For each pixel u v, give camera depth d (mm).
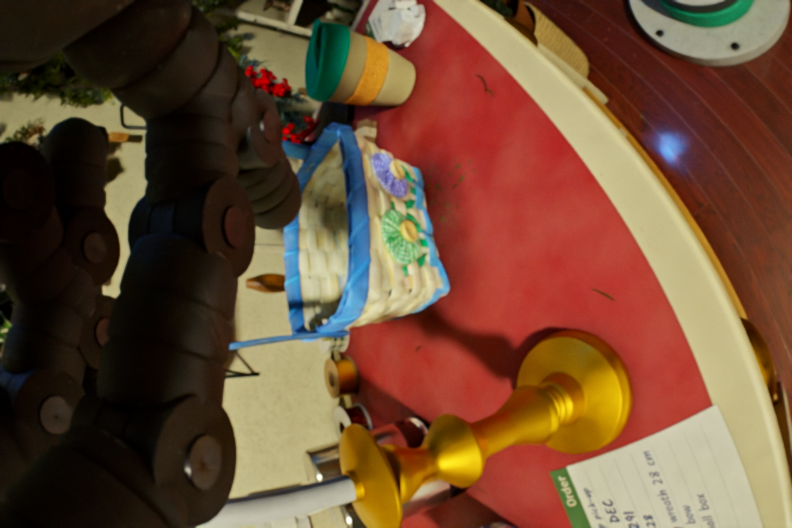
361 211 236
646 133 720
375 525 106
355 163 250
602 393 170
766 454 87
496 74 261
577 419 178
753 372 105
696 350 134
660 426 146
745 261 511
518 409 160
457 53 302
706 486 111
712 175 576
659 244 157
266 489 406
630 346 170
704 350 130
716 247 576
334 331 262
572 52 773
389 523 98
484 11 267
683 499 121
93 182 51
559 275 217
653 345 157
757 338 158
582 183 201
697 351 134
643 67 694
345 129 272
